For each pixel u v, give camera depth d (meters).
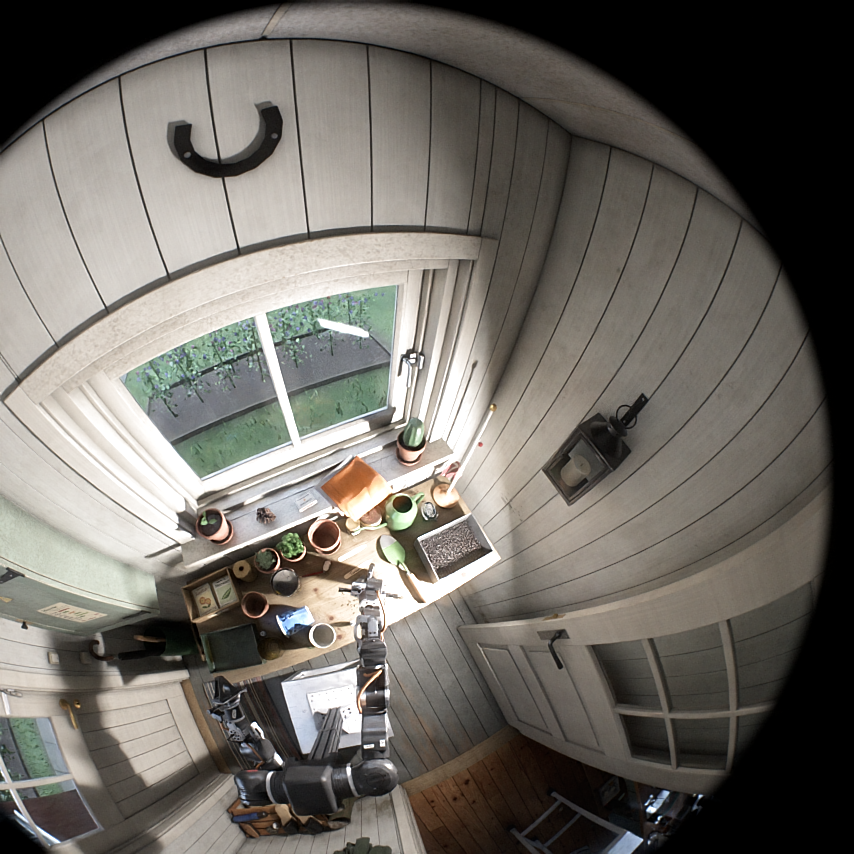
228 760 1.068
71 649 0.630
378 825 0.626
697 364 0.189
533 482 0.785
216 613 0.833
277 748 1.152
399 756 1.119
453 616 1.598
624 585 0.490
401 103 0.110
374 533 1.017
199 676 1.393
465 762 1.037
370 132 0.153
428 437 0.861
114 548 0.585
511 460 0.855
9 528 0.260
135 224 0.154
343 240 0.283
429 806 0.861
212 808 0.619
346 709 0.970
